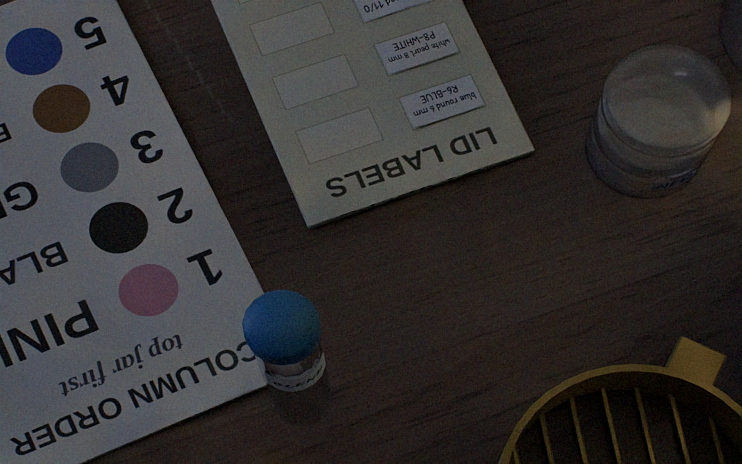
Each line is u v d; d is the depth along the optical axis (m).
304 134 0.457
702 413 0.428
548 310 0.442
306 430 0.431
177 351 0.437
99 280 0.444
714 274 0.445
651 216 0.451
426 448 0.429
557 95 0.464
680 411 0.432
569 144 0.459
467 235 0.450
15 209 0.451
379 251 0.448
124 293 0.443
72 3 0.474
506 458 0.402
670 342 0.438
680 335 0.439
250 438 0.430
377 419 0.432
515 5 0.474
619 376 0.415
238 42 0.467
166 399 0.432
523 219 0.451
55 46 0.469
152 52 0.470
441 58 0.465
